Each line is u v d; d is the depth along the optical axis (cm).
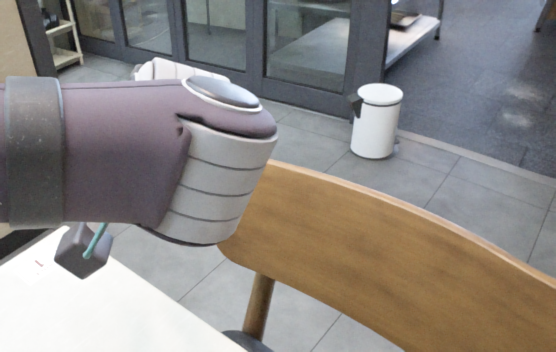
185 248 165.5
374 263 57.3
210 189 14.1
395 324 57.6
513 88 230.5
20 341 51.3
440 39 293.8
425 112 220.5
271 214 65.6
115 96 13.4
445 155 190.5
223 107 13.7
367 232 56.5
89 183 13.3
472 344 48.7
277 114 237.3
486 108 217.0
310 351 126.4
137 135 13.0
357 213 56.6
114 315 52.6
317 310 137.1
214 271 154.8
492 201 163.4
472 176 176.8
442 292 50.8
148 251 166.7
